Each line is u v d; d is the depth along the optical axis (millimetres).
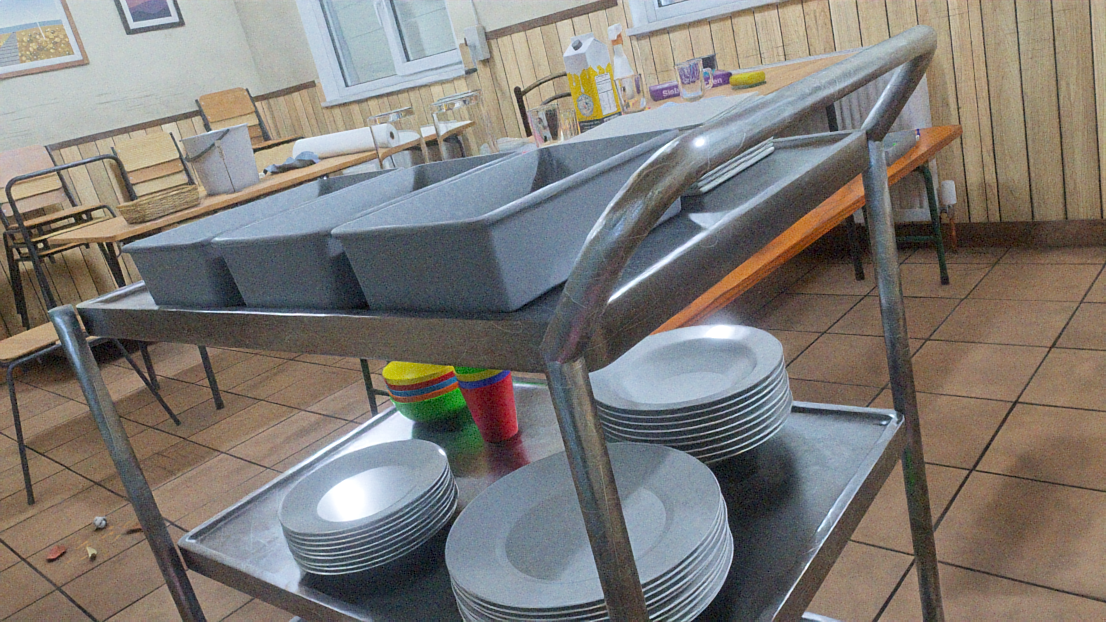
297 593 870
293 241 645
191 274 779
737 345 978
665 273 553
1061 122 2626
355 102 4989
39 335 3021
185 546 1027
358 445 1213
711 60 2840
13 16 4562
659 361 1015
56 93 4733
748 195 719
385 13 4633
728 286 1725
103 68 4905
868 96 2888
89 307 924
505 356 535
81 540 2406
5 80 4556
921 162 2430
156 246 787
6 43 4542
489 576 710
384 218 655
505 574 714
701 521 706
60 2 4724
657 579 653
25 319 4513
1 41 4526
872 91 2873
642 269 584
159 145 5000
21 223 3931
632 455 843
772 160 837
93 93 4870
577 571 701
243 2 5378
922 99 2788
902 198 2941
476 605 684
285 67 5337
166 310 808
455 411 1211
